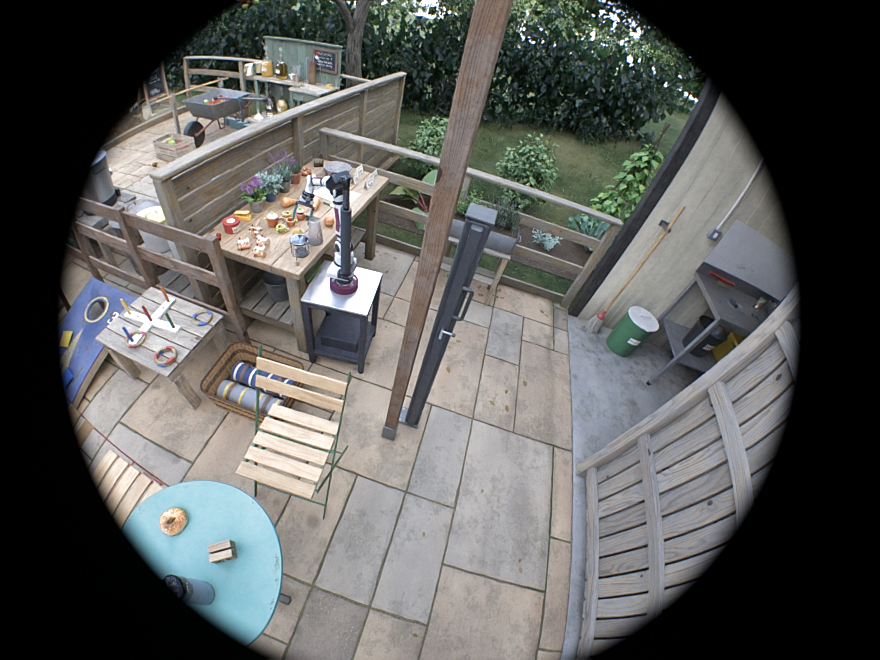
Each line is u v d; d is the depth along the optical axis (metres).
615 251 2.605
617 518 1.567
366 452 1.934
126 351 1.584
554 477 2.042
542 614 1.502
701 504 1.098
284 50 4.099
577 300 3.051
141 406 1.799
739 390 1.116
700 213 2.198
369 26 5.297
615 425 2.400
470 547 1.683
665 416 1.452
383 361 2.397
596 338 3.030
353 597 1.428
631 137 6.068
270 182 2.004
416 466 1.935
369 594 1.451
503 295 3.191
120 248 1.783
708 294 2.276
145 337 1.635
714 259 2.386
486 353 2.644
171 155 3.689
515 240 2.548
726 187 2.010
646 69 5.032
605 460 1.850
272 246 1.810
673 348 2.600
